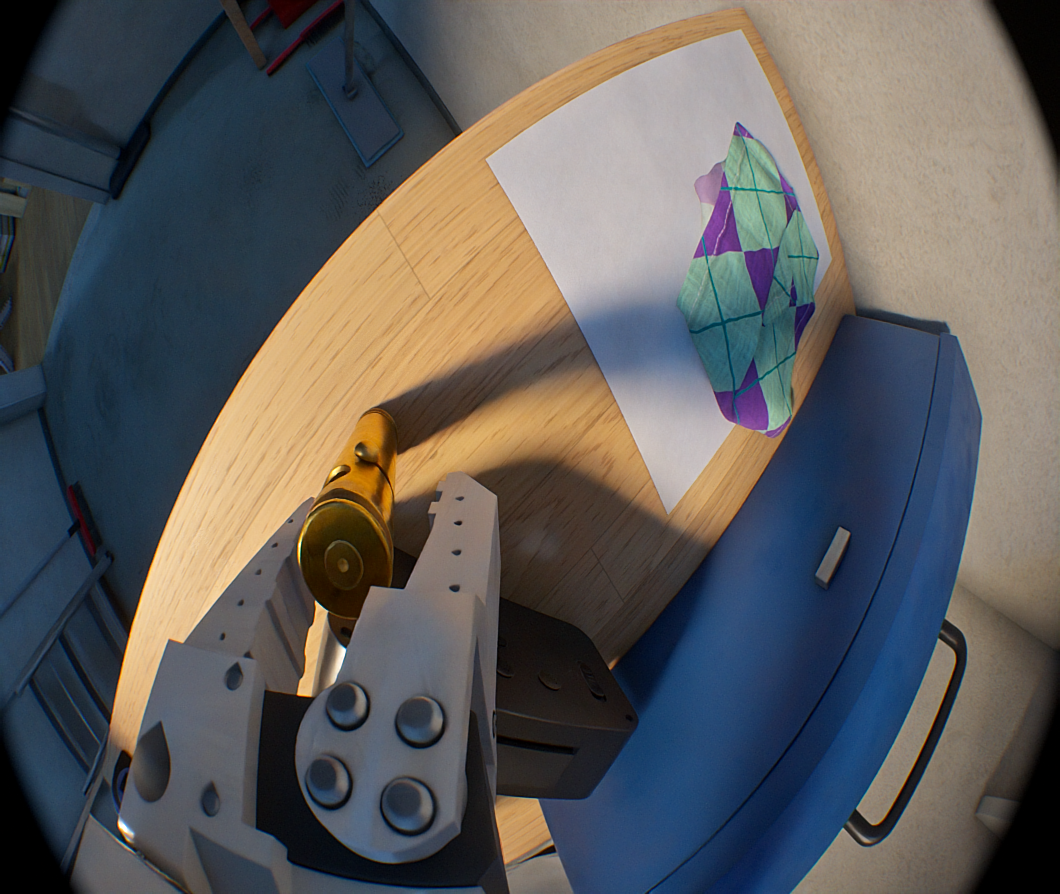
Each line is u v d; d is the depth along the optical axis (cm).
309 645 16.4
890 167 13.5
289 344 14.1
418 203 14.7
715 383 18.7
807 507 18.0
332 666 9.8
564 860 13.7
